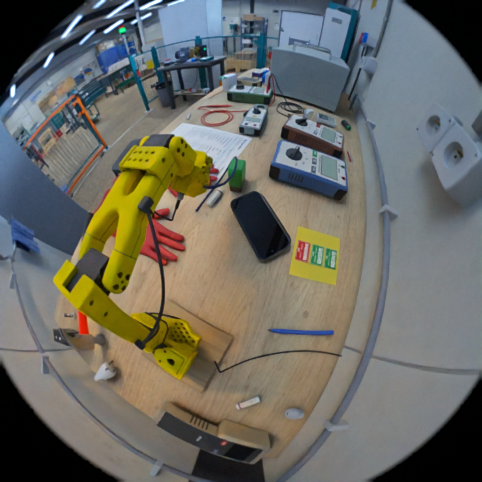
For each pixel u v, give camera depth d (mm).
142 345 119
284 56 440
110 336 251
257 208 362
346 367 212
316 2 1503
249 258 335
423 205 173
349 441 71
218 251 340
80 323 199
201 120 528
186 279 316
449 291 85
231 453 116
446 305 83
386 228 238
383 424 56
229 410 206
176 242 335
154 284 309
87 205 1390
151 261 328
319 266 328
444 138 84
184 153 156
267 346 267
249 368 248
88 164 1536
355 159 469
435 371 50
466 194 69
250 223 348
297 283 315
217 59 1337
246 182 410
